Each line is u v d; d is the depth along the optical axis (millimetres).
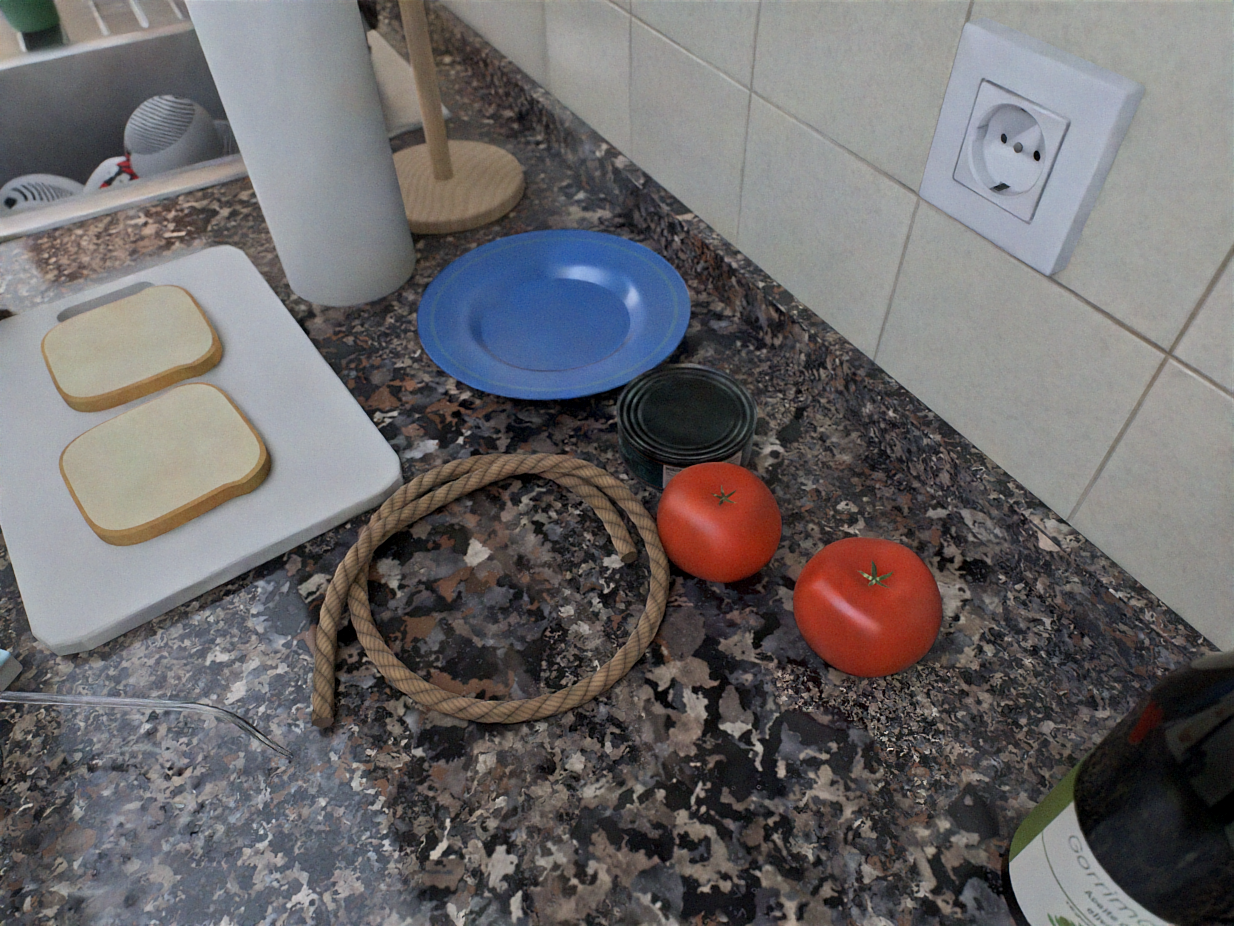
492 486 514
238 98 525
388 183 602
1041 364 417
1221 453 353
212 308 619
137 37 986
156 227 717
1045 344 410
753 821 378
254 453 503
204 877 367
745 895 358
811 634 404
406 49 956
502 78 834
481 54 858
